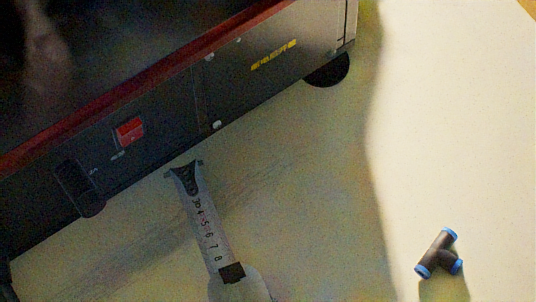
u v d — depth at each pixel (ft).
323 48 3.100
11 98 2.629
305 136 3.243
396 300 3.038
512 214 3.135
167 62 2.664
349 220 3.135
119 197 3.173
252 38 2.834
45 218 2.913
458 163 3.201
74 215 2.992
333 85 3.309
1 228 2.820
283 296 3.047
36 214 2.871
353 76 3.322
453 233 3.064
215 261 3.048
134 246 3.112
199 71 2.824
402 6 3.418
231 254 3.042
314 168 3.201
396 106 3.279
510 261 3.079
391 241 3.108
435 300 3.036
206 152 3.227
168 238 3.121
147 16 2.716
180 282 3.068
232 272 2.821
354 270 3.075
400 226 3.125
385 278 3.064
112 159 2.889
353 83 3.312
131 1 2.734
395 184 3.178
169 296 3.052
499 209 3.142
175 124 2.951
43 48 2.683
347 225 3.129
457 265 3.025
